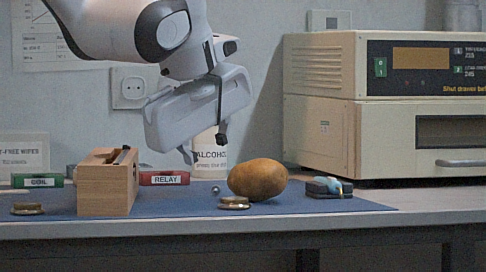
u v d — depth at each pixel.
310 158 2.341
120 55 1.814
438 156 2.147
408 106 2.126
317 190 1.963
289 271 2.627
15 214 1.741
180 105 1.908
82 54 1.862
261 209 1.837
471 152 2.164
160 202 1.917
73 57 2.395
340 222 1.804
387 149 2.120
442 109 2.144
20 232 1.680
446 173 2.153
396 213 1.827
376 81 2.133
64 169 2.406
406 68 2.146
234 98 1.986
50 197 1.971
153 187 2.131
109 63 2.415
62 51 2.389
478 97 2.187
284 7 2.506
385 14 2.566
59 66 2.389
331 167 2.234
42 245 1.723
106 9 1.814
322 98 2.275
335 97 2.212
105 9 1.815
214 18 2.468
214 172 2.308
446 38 2.164
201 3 1.866
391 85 2.140
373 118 2.110
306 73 2.348
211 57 1.898
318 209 1.839
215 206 1.871
